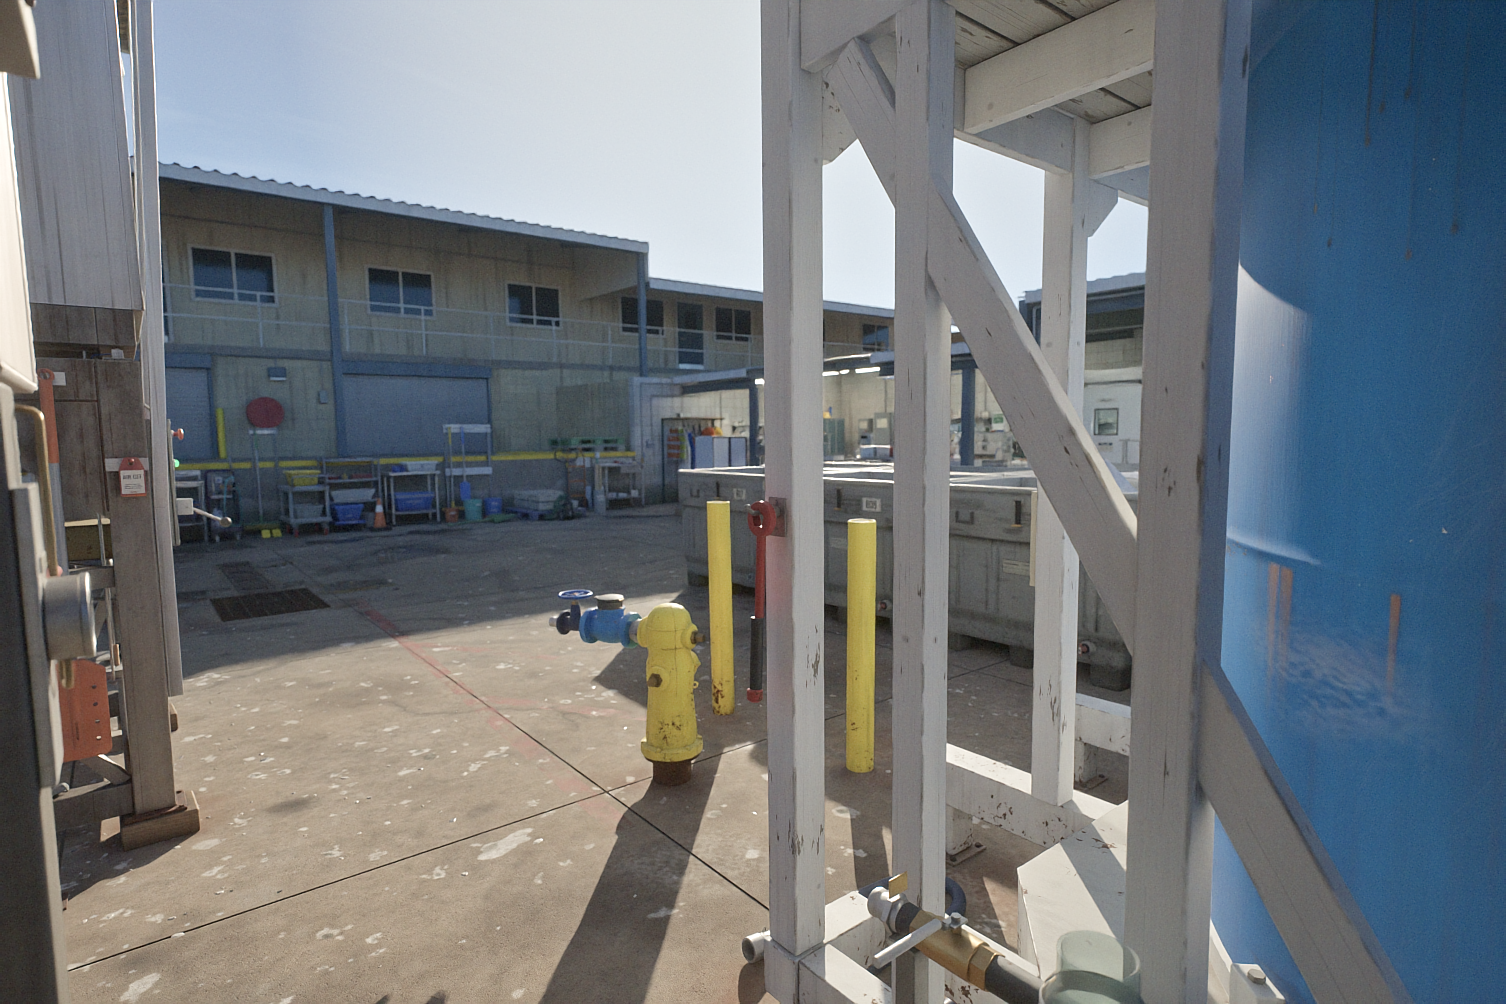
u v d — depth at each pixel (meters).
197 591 7.495
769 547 1.619
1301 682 1.278
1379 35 1.105
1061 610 2.226
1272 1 1.380
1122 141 2.081
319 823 2.940
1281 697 1.333
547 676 4.693
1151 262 0.992
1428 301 1.034
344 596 7.159
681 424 16.660
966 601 4.978
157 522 2.818
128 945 2.250
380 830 2.880
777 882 1.673
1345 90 1.170
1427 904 1.054
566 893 2.467
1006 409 1.184
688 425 16.422
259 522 11.980
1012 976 1.117
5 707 0.706
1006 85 1.724
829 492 5.820
